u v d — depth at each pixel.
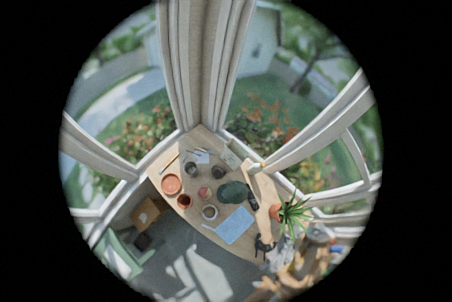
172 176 0.550
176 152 0.636
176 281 0.497
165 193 0.497
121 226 0.534
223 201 0.529
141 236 0.771
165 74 0.344
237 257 0.874
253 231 0.461
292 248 0.376
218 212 0.461
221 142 0.733
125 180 0.472
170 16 0.103
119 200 0.438
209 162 0.643
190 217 0.460
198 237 0.981
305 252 0.663
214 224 0.462
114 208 0.390
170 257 0.729
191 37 0.235
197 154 0.646
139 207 0.694
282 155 0.559
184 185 0.544
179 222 1.039
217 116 0.700
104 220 0.296
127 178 0.467
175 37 0.193
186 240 0.927
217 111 0.646
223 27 0.187
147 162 0.634
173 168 0.580
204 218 0.433
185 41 0.231
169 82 0.395
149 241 0.772
